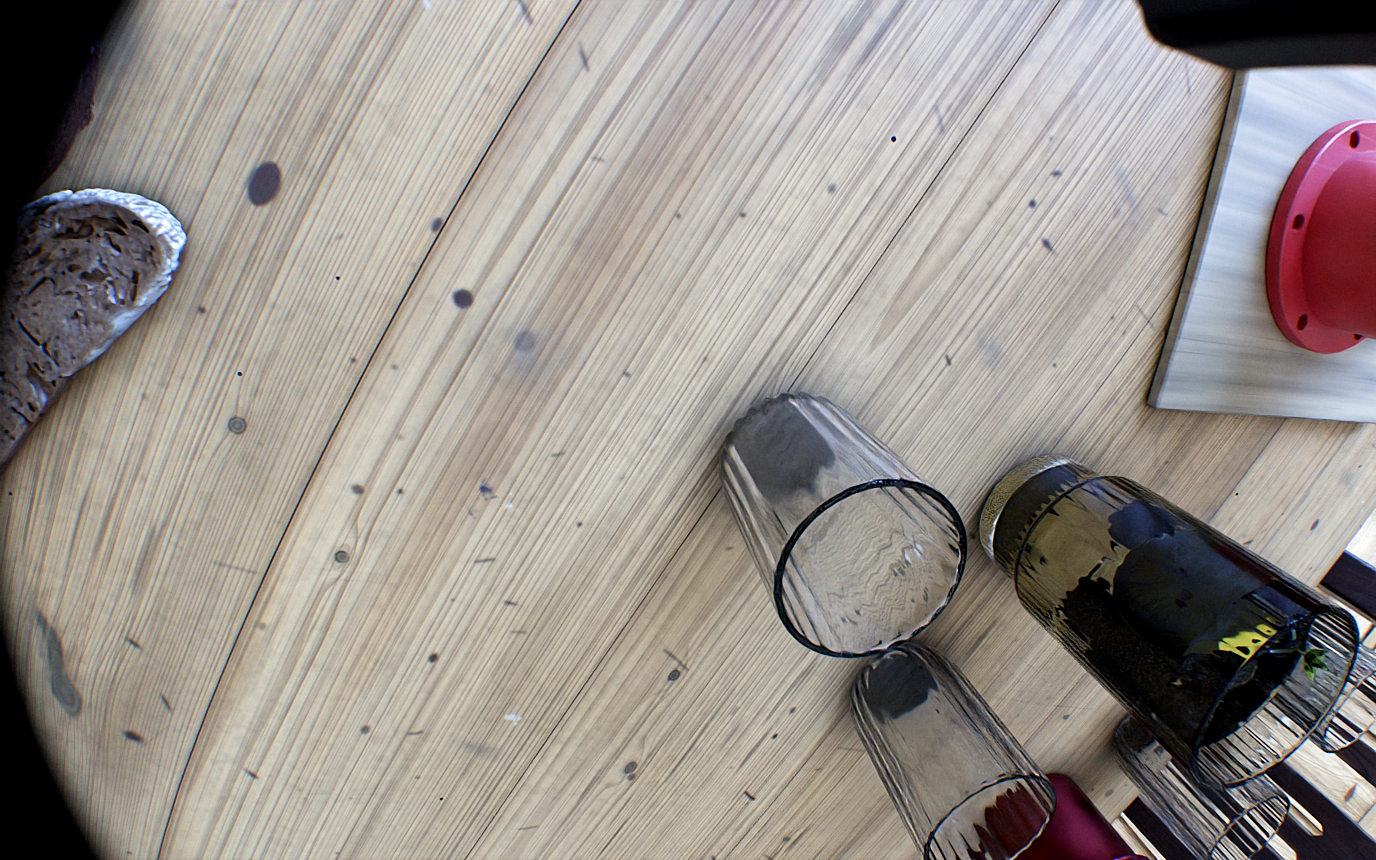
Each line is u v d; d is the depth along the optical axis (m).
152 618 0.253
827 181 0.265
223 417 0.235
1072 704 0.431
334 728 0.295
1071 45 0.270
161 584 0.250
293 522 0.257
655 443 0.286
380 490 0.262
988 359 0.315
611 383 0.272
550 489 0.281
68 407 0.216
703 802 0.373
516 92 0.224
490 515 0.278
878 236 0.279
